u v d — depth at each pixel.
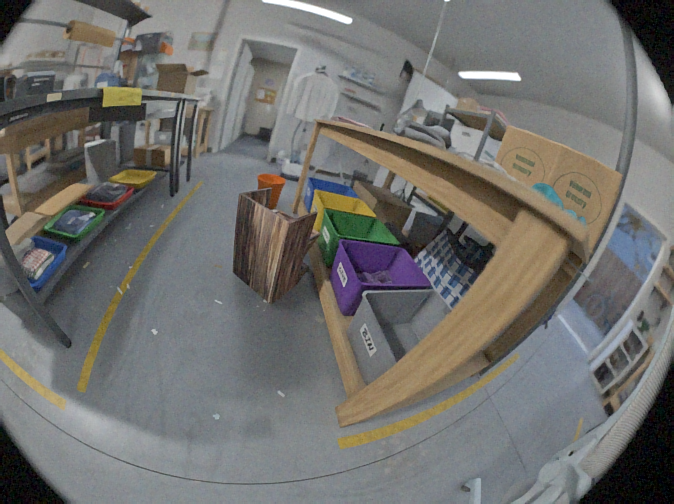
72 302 0.480
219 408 0.496
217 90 2.551
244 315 0.883
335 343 0.801
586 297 2.336
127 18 0.520
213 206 1.629
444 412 0.627
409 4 1.446
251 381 0.630
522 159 0.640
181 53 1.999
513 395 0.673
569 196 0.426
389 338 0.797
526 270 0.195
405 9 1.595
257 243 0.893
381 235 1.287
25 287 0.170
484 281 0.261
